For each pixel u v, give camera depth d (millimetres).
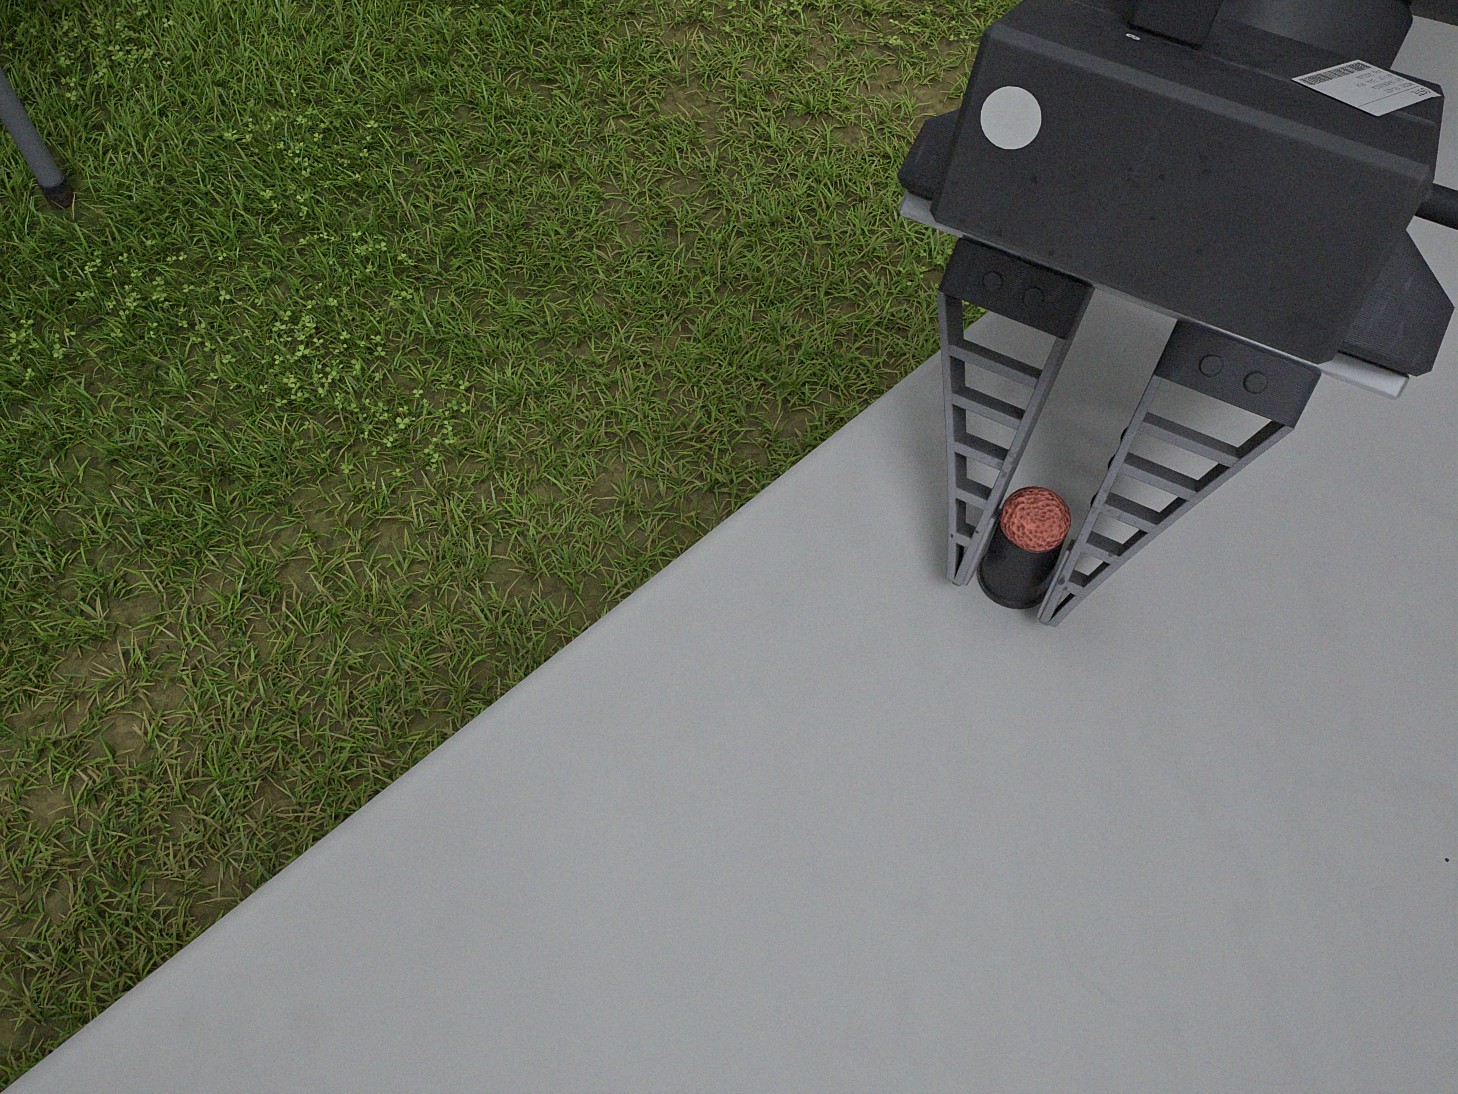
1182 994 268
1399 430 347
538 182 1435
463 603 1148
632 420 1257
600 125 1472
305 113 1478
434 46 1564
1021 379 289
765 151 1466
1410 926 276
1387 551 326
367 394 1279
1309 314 193
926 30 1578
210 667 1108
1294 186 185
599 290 1353
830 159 1438
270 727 1080
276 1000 268
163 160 1446
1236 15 246
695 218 1409
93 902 1008
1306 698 304
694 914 277
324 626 1129
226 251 1359
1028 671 308
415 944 274
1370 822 288
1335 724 301
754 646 312
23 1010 956
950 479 301
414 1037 264
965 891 280
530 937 275
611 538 1187
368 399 1268
